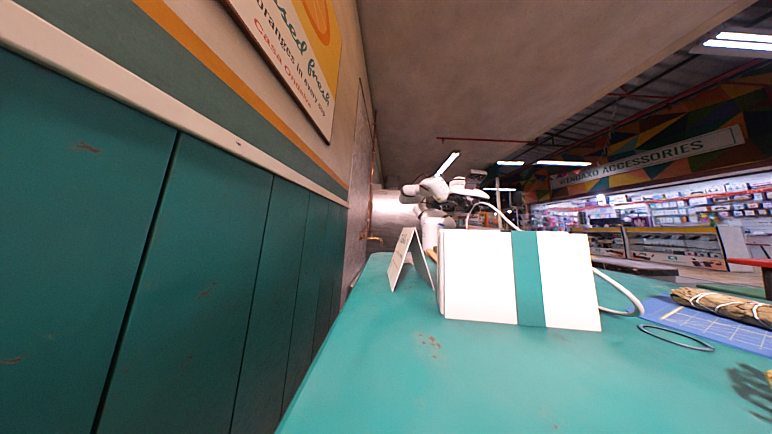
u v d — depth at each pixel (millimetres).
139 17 157
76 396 128
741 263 571
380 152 2777
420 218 803
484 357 107
